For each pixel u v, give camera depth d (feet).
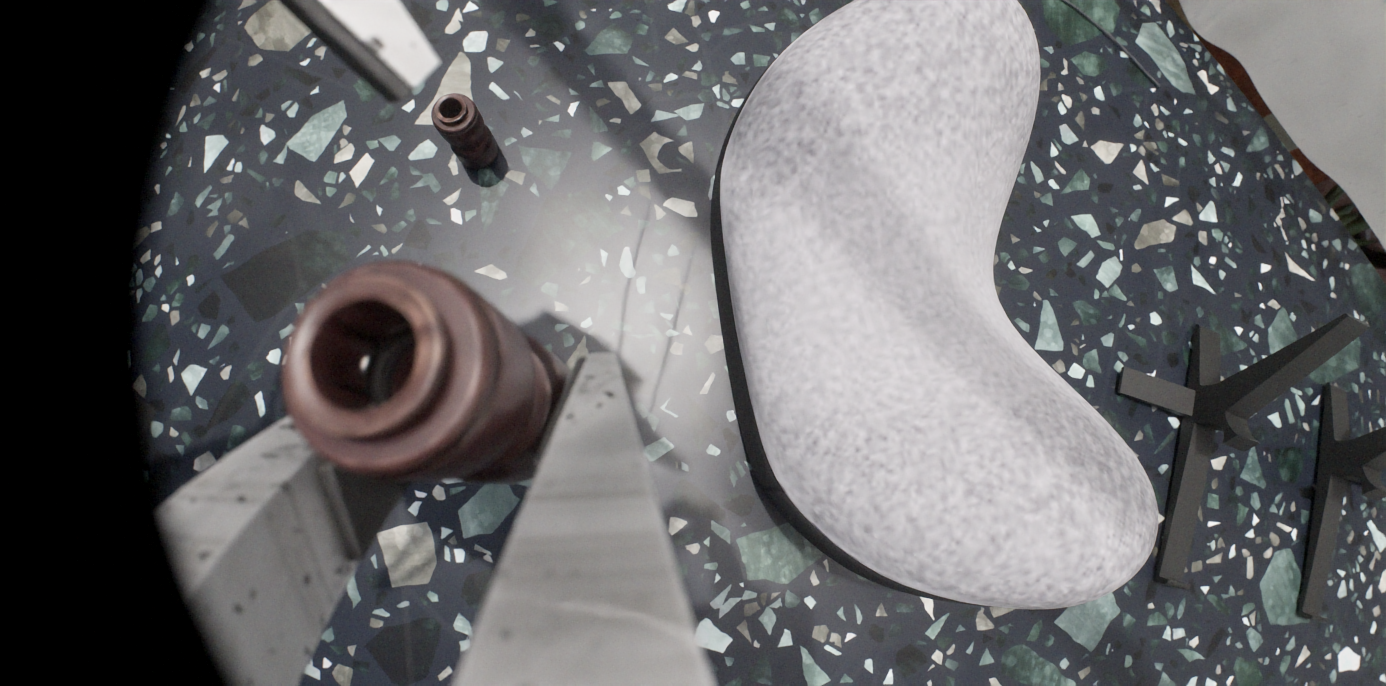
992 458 0.792
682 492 1.218
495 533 1.118
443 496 1.106
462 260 1.191
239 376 1.040
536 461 0.254
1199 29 1.821
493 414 0.230
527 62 1.295
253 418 1.035
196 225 1.057
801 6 1.490
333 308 0.201
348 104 1.181
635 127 1.330
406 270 0.221
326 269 1.119
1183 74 1.779
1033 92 1.010
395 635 1.037
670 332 1.269
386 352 0.248
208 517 0.183
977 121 0.907
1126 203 1.627
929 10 0.858
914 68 0.858
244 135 1.112
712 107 1.383
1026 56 0.953
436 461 0.217
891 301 0.872
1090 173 1.615
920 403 0.819
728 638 1.188
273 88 1.143
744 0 1.454
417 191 1.190
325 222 1.133
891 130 0.864
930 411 0.815
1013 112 0.966
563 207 1.260
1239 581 1.508
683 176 1.337
